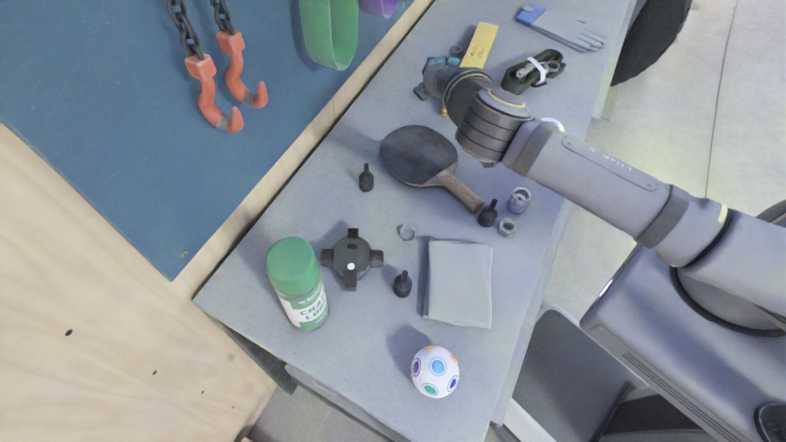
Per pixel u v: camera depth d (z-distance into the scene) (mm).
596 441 1131
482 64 1007
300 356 654
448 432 595
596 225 1815
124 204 493
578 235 1787
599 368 1251
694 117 2189
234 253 755
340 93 933
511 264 743
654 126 2152
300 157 884
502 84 994
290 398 1427
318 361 650
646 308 651
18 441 533
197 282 729
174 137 521
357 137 916
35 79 353
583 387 1221
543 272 802
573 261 1717
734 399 585
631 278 679
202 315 790
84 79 389
